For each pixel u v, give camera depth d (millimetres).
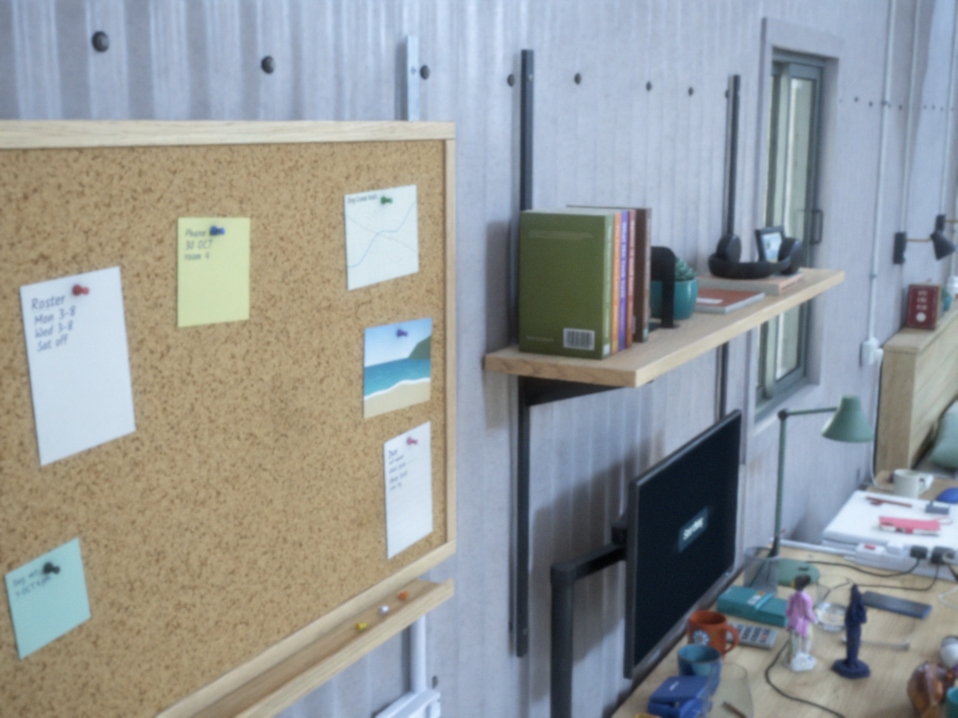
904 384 4358
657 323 1911
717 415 2704
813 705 2240
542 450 1893
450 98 1530
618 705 2333
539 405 1875
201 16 1122
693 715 2169
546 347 1656
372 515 1415
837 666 2372
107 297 1012
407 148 1404
